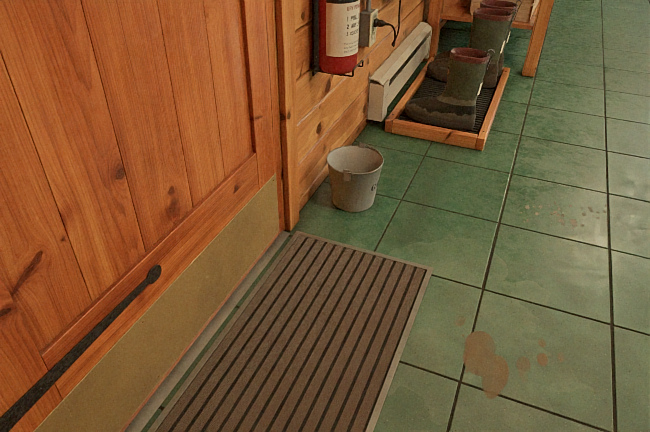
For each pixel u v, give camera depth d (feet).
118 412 3.288
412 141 6.677
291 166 4.787
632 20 10.956
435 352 3.994
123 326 3.131
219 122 3.636
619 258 4.880
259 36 3.796
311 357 3.944
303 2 4.352
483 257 4.881
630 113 7.371
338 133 6.030
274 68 4.135
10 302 2.325
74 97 2.421
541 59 9.071
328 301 4.410
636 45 9.689
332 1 4.310
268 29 3.895
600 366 3.899
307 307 4.355
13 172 2.218
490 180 5.948
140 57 2.759
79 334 2.792
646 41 9.876
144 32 2.742
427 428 3.488
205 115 3.455
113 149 2.738
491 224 5.288
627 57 9.177
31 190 2.325
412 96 7.552
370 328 4.175
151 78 2.879
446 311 4.333
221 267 4.107
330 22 4.417
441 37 9.994
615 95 7.866
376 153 5.441
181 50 3.061
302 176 5.294
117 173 2.810
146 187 3.066
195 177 3.523
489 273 4.705
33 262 2.431
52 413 2.738
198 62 3.243
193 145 3.410
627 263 4.825
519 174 6.054
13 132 2.172
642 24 10.735
